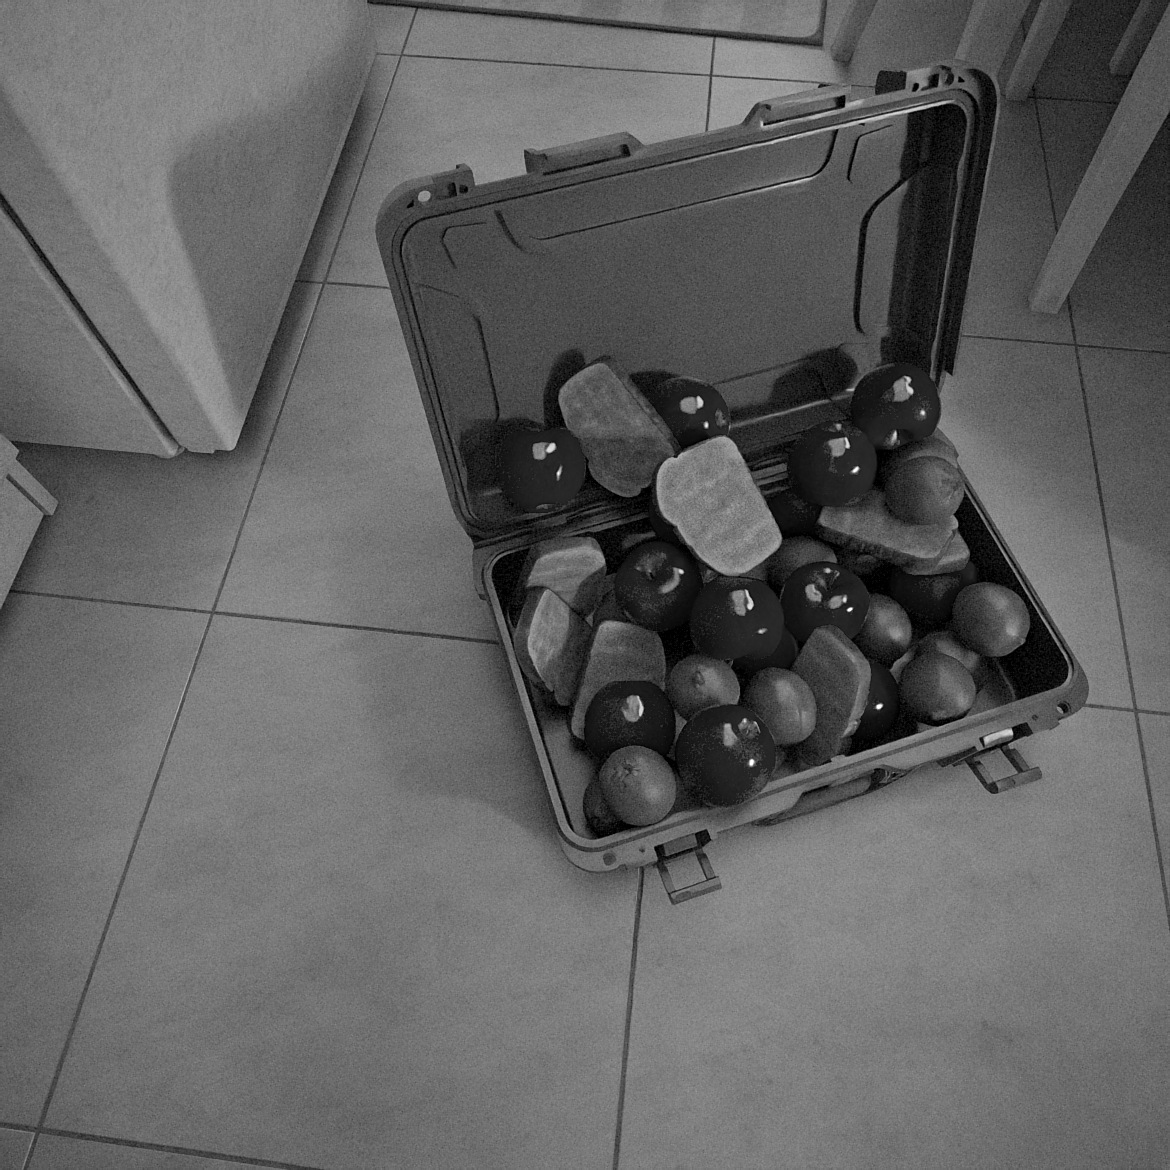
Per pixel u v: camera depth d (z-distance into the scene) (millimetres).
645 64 1303
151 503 972
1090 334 1067
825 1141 700
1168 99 871
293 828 813
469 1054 730
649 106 1261
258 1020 742
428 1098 716
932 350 839
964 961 757
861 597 794
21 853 805
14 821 818
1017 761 772
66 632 903
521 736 850
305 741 849
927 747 747
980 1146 697
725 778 679
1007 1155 694
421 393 704
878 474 921
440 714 860
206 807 822
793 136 675
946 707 755
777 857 797
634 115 1252
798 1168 692
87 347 805
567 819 808
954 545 823
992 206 1165
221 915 780
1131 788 823
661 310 785
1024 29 1335
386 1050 731
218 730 855
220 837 810
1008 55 1306
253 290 940
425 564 934
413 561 936
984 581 864
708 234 753
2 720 862
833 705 766
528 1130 705
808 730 763
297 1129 707
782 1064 724
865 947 763
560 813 723
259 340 965
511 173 1201
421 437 1007
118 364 841
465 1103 714
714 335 816
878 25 1341
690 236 750
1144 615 901
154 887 791
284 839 808
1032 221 1152
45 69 606
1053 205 1167
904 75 670
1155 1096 711
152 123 733
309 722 858
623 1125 706
